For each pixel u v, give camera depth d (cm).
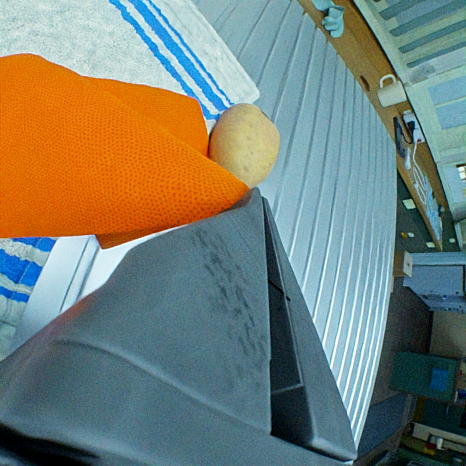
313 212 33.8
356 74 65.2
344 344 37.9
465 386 228.5
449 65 67.8
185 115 20.2
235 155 19.3
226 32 26.0
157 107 18.7
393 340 307.7
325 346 34.2
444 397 239.7
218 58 24.3
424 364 276.8
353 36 70.9
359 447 240.2
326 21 54.5
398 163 86.0
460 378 248.4
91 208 9.2
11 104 8.9
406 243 156.1
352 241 41.8
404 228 137.2
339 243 38.0
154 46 19.5
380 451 295.7
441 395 243.5
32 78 9.0
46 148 9.1
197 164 8.9
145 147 8.8
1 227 10.8
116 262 17.4
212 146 21.0
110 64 17.0
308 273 32.1
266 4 33.5
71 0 14.5
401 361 301.9
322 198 35.6
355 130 46.8
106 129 8.9
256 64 28.9
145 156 8.7
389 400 304.5
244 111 20.1
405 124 101.1
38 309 13.7
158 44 19.8
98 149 8.8
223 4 26.0
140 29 18.6
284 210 29.8
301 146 33.3
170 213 8.5
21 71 9.0
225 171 9.3
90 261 17.2
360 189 45.1
